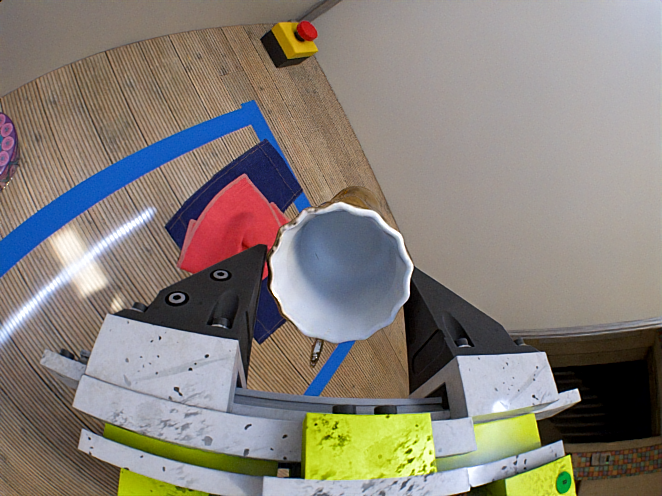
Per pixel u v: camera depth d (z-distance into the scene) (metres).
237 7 0.338
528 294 0.599
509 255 0.577
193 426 0.057
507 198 0.515
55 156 0.208
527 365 0.086
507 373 0.083
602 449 0.977
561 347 1.727
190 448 0.058
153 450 0.056
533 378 0.082
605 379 2.692
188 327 0.078
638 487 0.503
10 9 0.064
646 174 0.318
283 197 0.442
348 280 0.182
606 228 0.419
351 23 0.464
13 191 0.170
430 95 0.483
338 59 0.524
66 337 0.206
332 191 0.532
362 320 0.135
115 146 0.263
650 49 0.198
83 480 0.170
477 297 0.684
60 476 0.150
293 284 0.143
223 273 0.106
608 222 0.411
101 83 0.243
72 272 0.221
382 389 0.579
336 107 0.573
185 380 0.065
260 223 0.395
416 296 0.124
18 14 0.077
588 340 1.581
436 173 0.569
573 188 0.427
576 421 2.531
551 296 0.566
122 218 0.269
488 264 0.618
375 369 0.568
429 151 0.550
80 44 0.191
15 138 0.150
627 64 0.246
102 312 0.241
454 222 0.609
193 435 0.055
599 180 0.387
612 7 0.202
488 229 0.574
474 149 0.499
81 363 0.070
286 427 0.062
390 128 0.563
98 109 0.244
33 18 0.098
